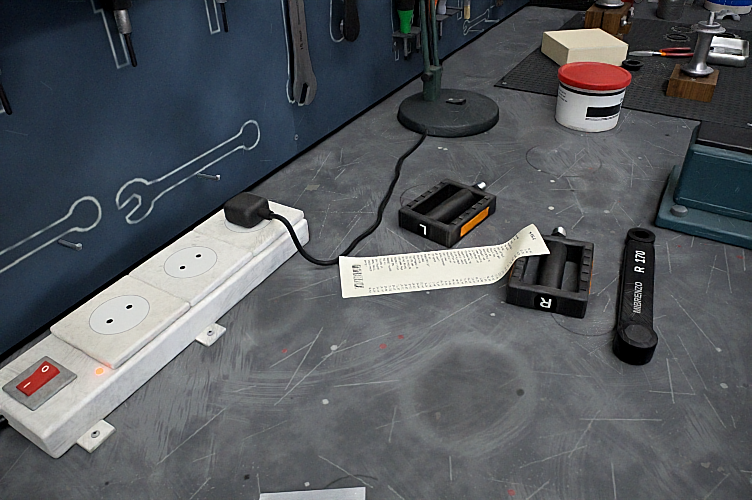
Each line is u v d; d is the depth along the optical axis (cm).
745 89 94.8
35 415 40.3
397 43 92.5
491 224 64.1
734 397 43.2
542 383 45.1
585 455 39.7
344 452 40.6
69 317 47.6
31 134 45.2
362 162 77.6
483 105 87.1
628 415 42.3
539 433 41.3
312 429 42.3
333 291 55.4
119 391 44.0
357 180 73.5
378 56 89.0
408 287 55.4
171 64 55.3
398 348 48.9
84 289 53.8
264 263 56.1
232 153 66.5
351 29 76.4
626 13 119.2
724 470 38.2
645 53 110.2
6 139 43.6
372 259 59.3
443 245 60.7
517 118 88.1
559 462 39.3
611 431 41.2
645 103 90.7
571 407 43.1
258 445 41.3
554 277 52.4
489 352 48.1
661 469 38.5
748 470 38.1
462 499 37.4
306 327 51.4
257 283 56.0
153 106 54.9
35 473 39.8
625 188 69.6
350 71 83.3
